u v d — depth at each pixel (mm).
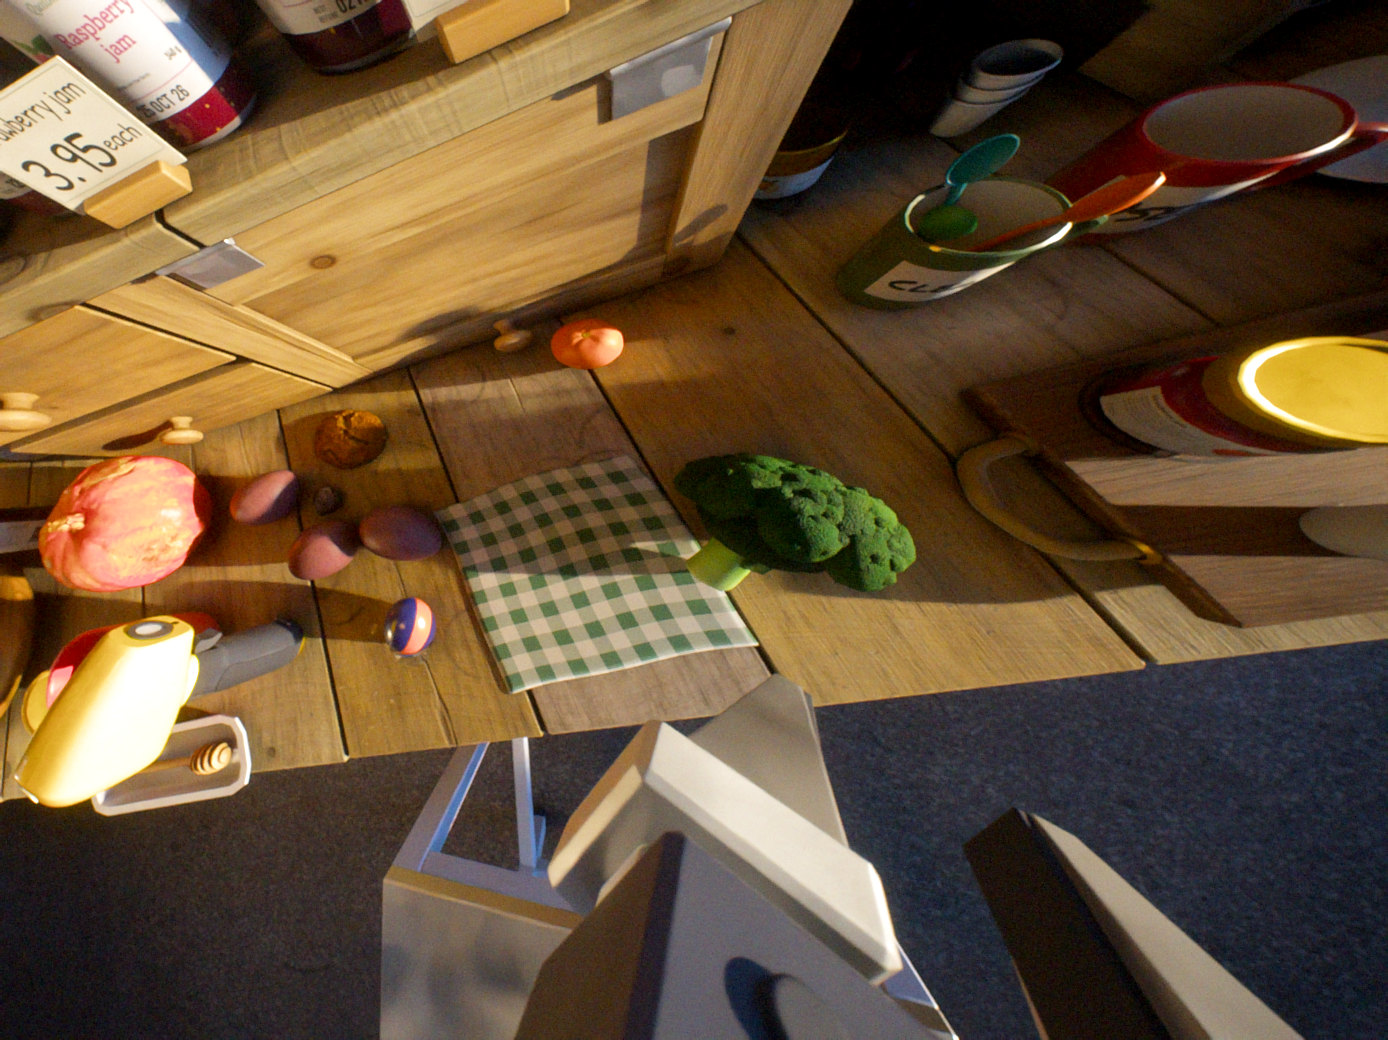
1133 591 256
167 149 179
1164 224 310
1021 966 59
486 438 414
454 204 240
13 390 322
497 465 401
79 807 1063
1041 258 326
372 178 209
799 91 218
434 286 330
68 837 1046
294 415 496
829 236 379
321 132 179
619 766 61
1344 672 576
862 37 377
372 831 856
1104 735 619
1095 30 341
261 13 233
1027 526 268
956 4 411
